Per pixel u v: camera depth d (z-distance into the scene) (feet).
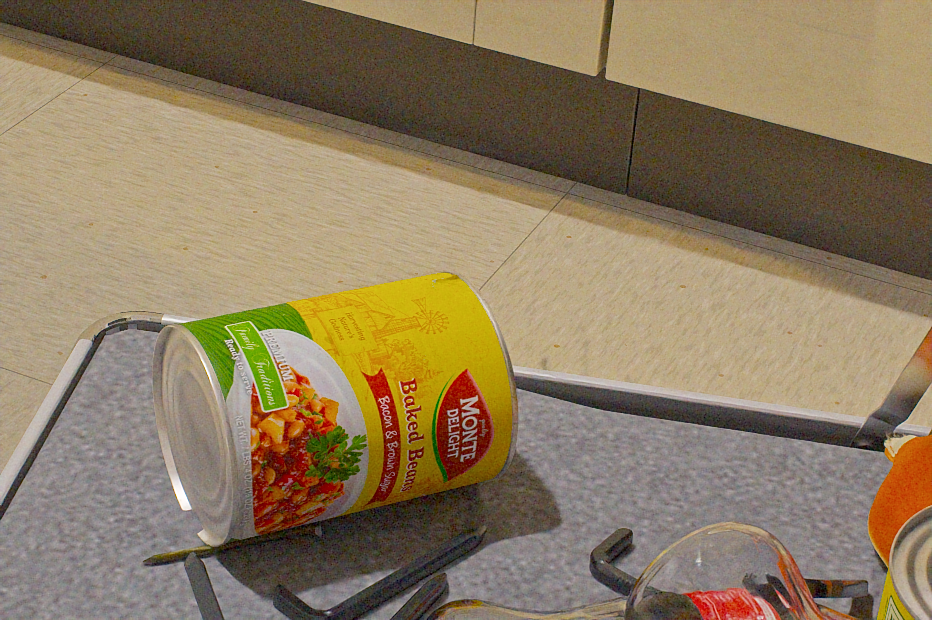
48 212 3.876
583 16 3.677
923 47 3.447
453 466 2.399
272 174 4.049
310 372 2.308
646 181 4.038
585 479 2.551
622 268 3.850
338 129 4.218
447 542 2.402
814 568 2.438
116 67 4.376
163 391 2.458
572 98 4.022
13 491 2.469
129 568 2.356
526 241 3.906
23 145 4.077
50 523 2.413
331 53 4.201
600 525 2.478
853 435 2.688
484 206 4.003
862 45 3.489
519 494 2.516
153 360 2.446
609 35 3.728
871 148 3.815
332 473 2.320
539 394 2.694
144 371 2.675
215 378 2.274
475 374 2.375
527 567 2.406
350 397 2.315
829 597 2.202
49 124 4.154
